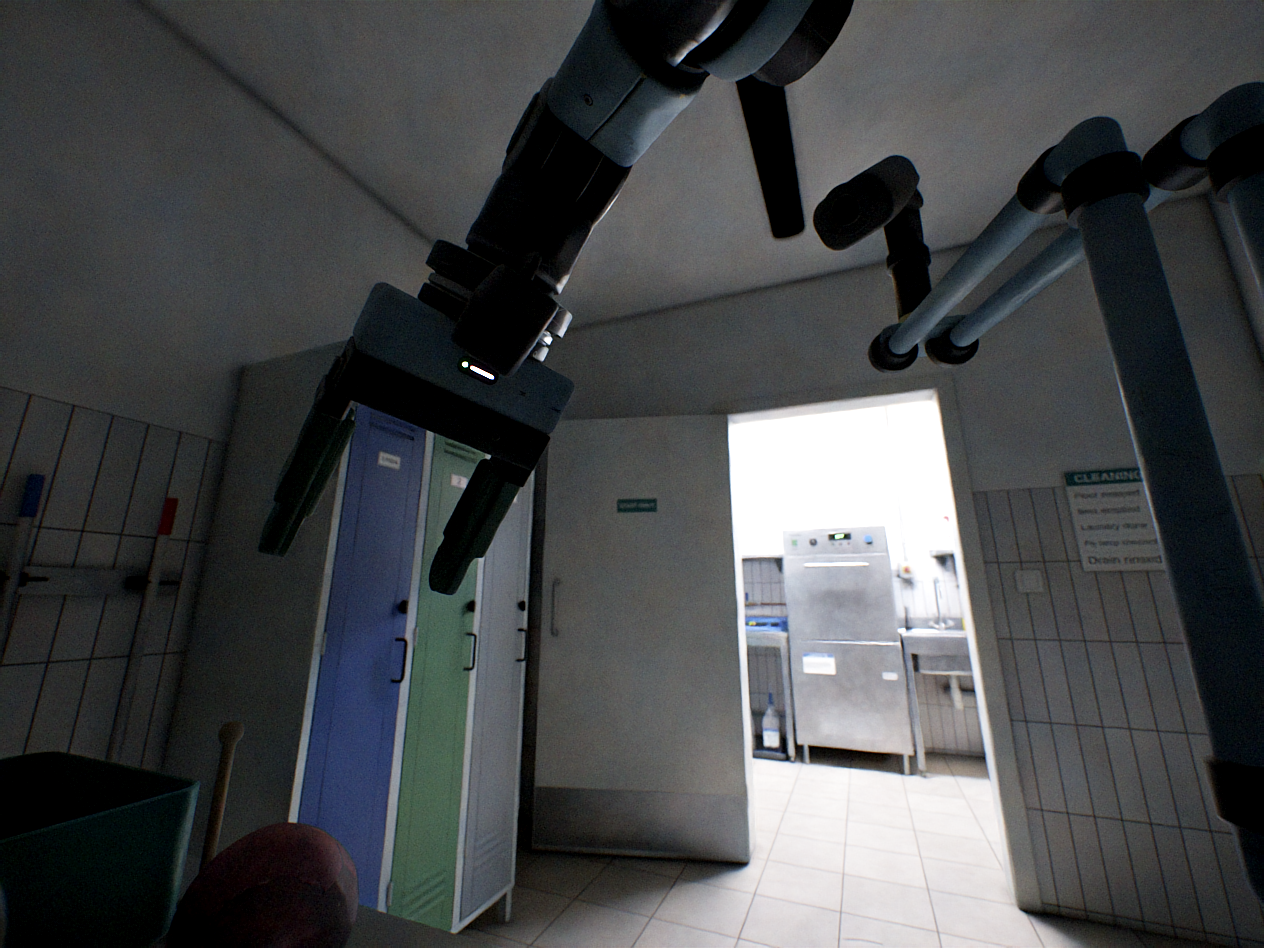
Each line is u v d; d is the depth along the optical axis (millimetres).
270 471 1516
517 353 172
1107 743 1958
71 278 1337
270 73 1750
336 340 2033
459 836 1672
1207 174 210
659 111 202
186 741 1386
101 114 1428
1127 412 182
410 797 1513
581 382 3256
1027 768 2028
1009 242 262
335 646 1346
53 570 1240
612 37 183
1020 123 1922
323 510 1393
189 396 1554
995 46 1656
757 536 4828
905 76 1752
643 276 2836
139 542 1409
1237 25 1593
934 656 3603
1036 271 307
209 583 1502
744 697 2518
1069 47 1658
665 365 3057
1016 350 2381
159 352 1496
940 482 4361
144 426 1445
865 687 3614
